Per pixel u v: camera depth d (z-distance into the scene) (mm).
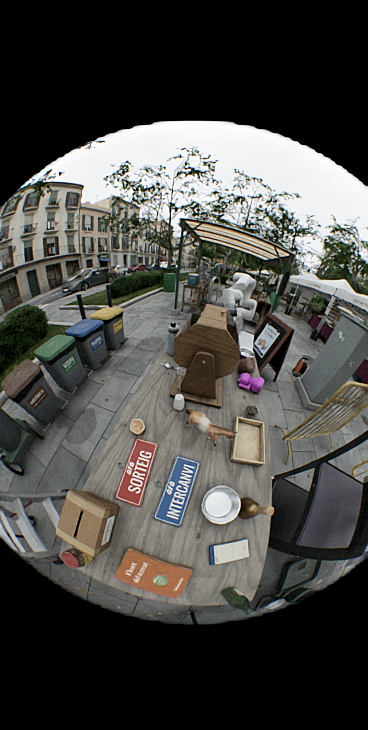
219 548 223
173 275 5321
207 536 262
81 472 815
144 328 2808
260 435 561
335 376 1243
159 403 646
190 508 336
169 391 708
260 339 1837
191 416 492
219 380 782
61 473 737
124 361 1959
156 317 3323
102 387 1550
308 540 212
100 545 145
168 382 752
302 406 1689
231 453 493
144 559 167
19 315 1276
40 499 345
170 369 831
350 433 1310
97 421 1218
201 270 4156
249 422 600
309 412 1611
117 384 1624
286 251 1940
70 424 1110
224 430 428
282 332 1480
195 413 496
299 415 1562
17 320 1255
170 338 836
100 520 190
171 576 129
